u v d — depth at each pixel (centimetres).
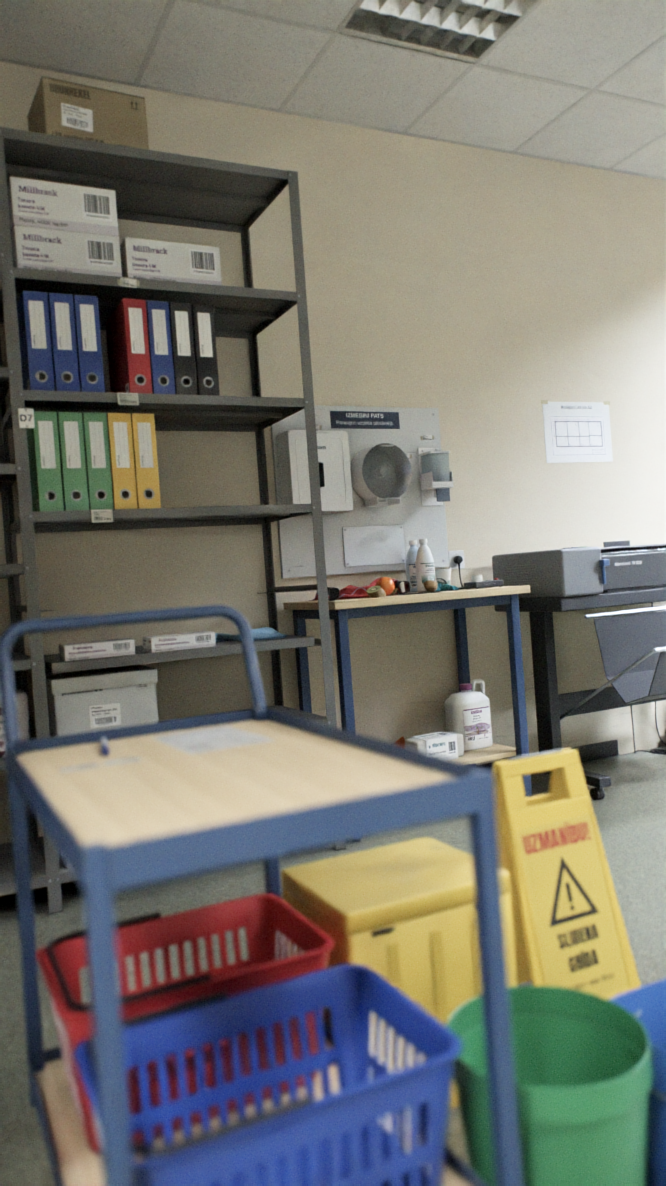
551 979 171.7
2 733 273.2
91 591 331.6
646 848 297.5
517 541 417.6
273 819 92.5
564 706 389.9
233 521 355.7
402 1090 103.8
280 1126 97.0
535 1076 139.8
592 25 325.6
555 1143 114.1
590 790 362.9
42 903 285.8
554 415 428.3
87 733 157.6
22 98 324.4
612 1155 115.2
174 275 301.1
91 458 285.8
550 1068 139.5
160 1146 91.0
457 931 162.5
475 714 371.5
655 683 342.7
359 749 134.0
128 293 304.9
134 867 86.2
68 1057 132.2
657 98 380.6
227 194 329.8
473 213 410.0
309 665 369.8
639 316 453.4
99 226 290.4
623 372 448.1
